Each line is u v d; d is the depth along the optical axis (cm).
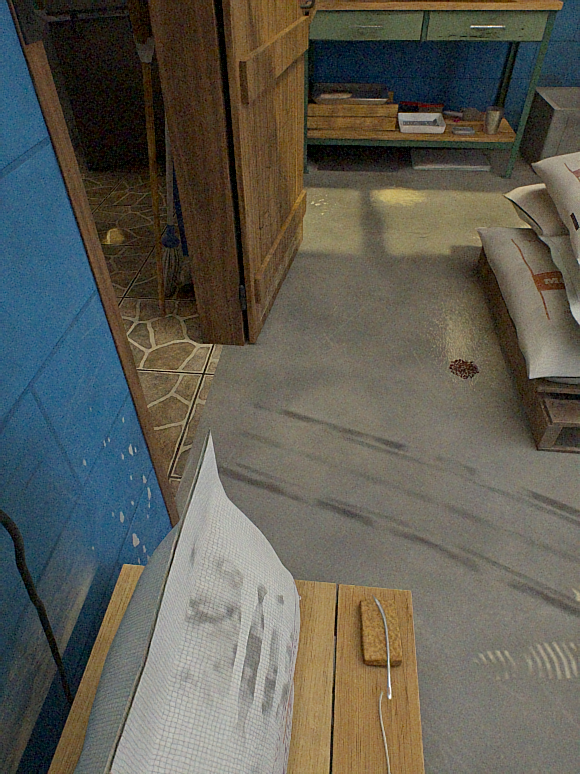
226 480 145.4
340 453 152.1
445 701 104.2
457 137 293.9
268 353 186.9
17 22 50.6
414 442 154.9
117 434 81.7
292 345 190.2
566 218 148.8
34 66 53.7
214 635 39.9
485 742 99.0
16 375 54.6
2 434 52.9
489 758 97.2
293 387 173.4
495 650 111.3
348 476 145.9
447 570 124.8
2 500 53.5
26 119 53.6
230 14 120.9
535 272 167.5
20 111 52.5
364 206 278.5
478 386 172.7
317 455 151.6
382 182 302.7
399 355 185.2
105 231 260.2
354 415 163.5
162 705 34.5
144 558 97.9
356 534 132.3
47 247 58.9
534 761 96.7
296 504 139.2
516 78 319.1
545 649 111.3
